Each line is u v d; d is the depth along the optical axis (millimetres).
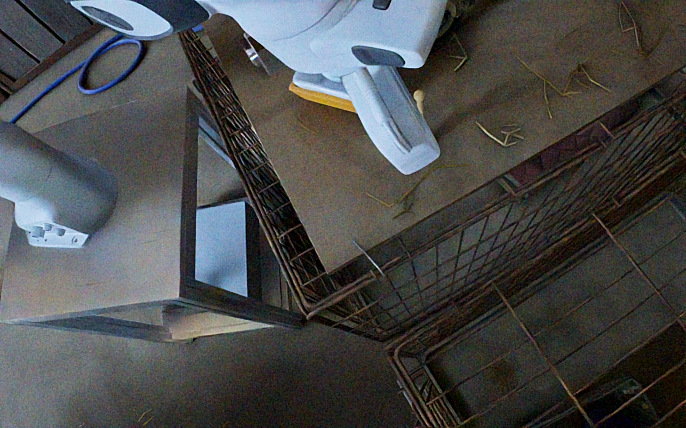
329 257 511
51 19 1832
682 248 1108
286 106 602
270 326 1168
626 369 1043
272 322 1067
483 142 518
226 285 1116
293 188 554
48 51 1951
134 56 1881
